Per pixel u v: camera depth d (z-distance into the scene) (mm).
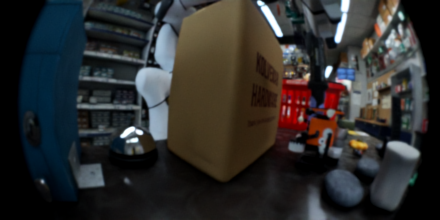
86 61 912
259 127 204
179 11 418
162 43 458
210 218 82
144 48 1473
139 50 1522
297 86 517
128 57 1192
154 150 174
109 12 813
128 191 87
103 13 785
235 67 135
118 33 1008
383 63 1052
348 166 151
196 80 171
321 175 145
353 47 2396
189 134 177
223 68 144
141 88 396
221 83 145
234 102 136
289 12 1513
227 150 138
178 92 197
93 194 57
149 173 132
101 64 1106
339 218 52
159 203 88
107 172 100
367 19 1073
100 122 1121
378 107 1473
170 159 182
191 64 180
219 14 151
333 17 72
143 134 159
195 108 170
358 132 473
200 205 98
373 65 1671
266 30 196
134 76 1538
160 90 435
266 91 212
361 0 755
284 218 78
